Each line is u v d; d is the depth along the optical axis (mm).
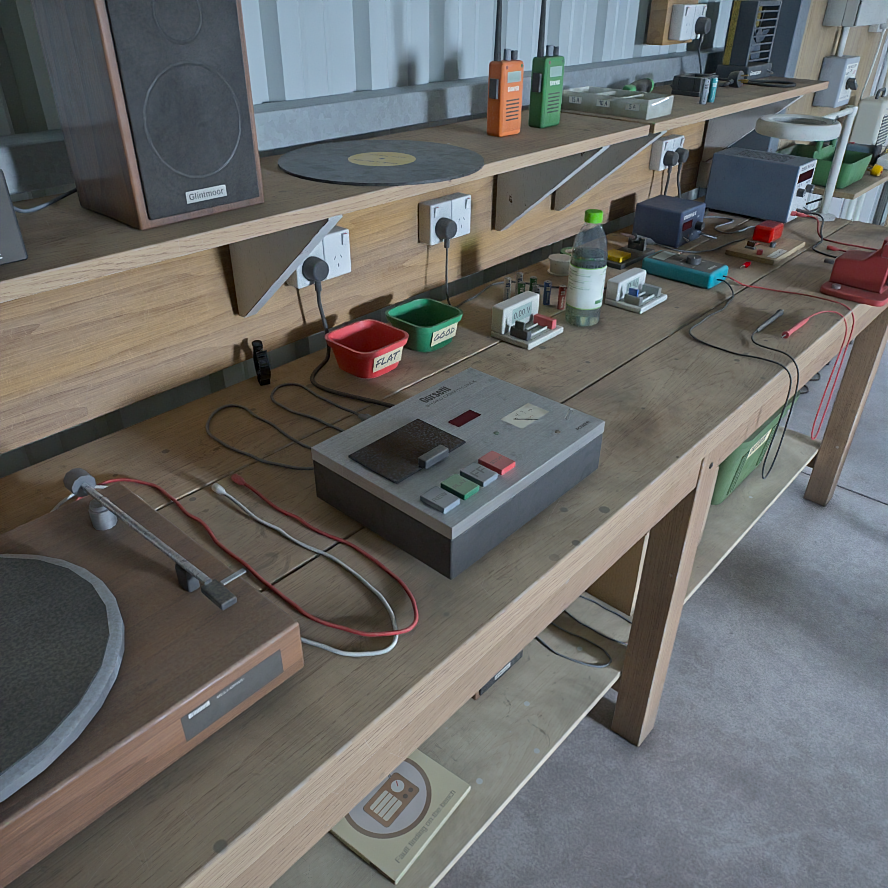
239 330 1212
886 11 2643
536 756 1405
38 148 897
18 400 988
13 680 596
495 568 853
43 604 668
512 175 1517
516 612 822
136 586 715
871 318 1871
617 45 1830
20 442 1010
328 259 1254
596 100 1495
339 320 1370
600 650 1628
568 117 1458
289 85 1198
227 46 784
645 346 1370
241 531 906
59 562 719
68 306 992
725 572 2124
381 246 1382
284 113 1130
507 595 816
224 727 670
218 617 681
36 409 1010
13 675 601
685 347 1367
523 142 1236
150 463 1028
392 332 1282
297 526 915
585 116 1471
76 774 548
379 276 1406
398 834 1261
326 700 696
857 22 2467
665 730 1676
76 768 551
